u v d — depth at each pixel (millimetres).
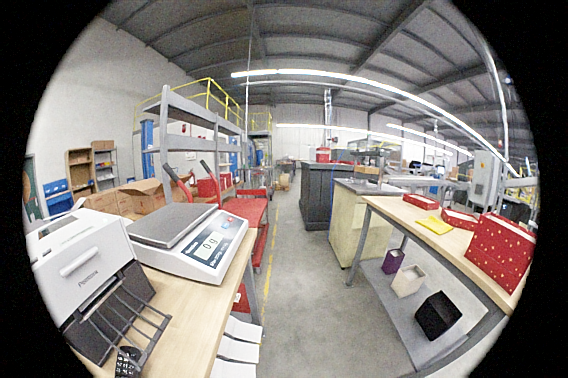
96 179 1988
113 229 144
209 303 234
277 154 14103
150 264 278
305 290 1165
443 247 304
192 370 93
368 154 1217
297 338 715
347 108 12553
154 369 65
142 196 972
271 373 463
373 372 357
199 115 1139
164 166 576
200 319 193
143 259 276
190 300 230
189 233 354
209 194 1600
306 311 943
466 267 182
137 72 2628
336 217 1639
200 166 3757
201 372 95
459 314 228
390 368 335
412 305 549
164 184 820
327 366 484
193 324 178
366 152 1251
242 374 328
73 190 1349
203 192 1596
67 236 62
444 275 882
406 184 2278
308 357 566
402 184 2292
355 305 932
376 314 794
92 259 90
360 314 835
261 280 1292
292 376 442
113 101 2171
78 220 111
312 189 2153
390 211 678
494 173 612
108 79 1589
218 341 164
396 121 12403
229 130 2017
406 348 310
